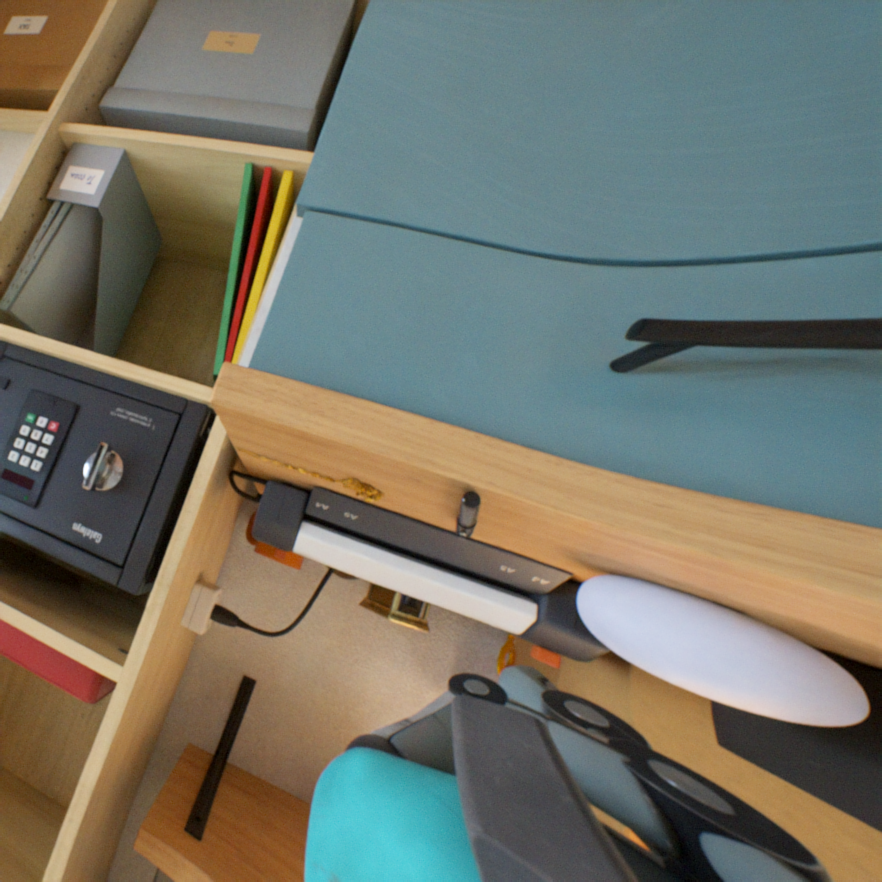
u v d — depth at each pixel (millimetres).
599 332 301
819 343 245
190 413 630
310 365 343
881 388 275
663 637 332
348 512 512
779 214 301
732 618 330
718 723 381
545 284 316
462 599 493
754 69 326
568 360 301
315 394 322
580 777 123
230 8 817
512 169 343
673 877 125
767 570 250
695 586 321
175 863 547
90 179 782
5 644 628
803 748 358
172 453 622
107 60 854
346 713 798
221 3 825
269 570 889
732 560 252
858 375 277
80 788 508
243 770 807
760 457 272
